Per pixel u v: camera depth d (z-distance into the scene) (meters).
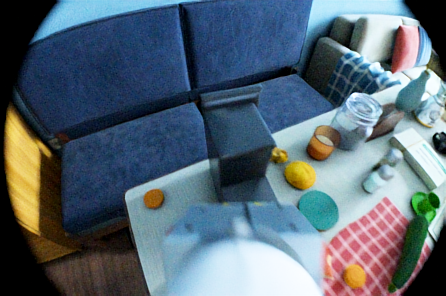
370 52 1.348
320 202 0.442
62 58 0.694
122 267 0.961
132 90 0.934
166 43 0.863
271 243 0.093
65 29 0.664
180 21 0.851
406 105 0.635
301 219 0.151
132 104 0.991
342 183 0.488
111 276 0.928
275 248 0.089
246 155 0.281
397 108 0.675
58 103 0.796
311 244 0.120
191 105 1.103
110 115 0.984
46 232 0.751
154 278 0.348
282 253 0.086
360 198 0.464
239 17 0.930
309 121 0.619
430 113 0.606
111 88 0.880
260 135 0.293
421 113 0.637
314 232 0.126
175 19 0.814
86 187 0.770
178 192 0.458
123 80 0.881
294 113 1.091
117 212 0.755
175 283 0.073
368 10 1.436
